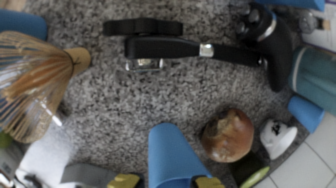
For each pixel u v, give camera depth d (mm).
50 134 155
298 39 151
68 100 138
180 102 177
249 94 197
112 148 196
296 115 219
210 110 196
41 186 260
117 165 220
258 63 149
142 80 150
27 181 209
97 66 128
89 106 151
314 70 121
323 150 167
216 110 198
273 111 241
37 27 63
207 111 196
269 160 274
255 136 272
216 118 196
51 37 91
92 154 194
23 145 148
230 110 188
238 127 168
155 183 102
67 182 162
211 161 277
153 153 138
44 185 257
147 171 246
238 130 167
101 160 206
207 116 201
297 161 218
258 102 212
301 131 241
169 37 101
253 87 191
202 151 247
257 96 204
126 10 103
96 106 153
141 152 213
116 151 201
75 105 144
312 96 143
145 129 189
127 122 176
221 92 182
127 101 160
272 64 132
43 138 155
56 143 166
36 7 60
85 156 194
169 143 142
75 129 162
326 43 92
